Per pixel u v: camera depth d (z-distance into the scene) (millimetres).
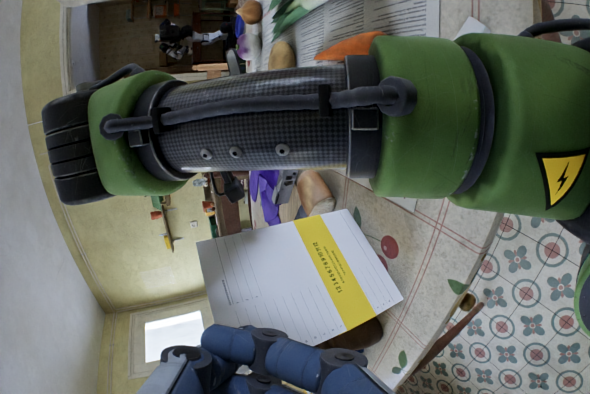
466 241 179
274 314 221
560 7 310
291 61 379
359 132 82
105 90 98
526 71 51
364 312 239
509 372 626
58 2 1003
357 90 66
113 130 82
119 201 2019
